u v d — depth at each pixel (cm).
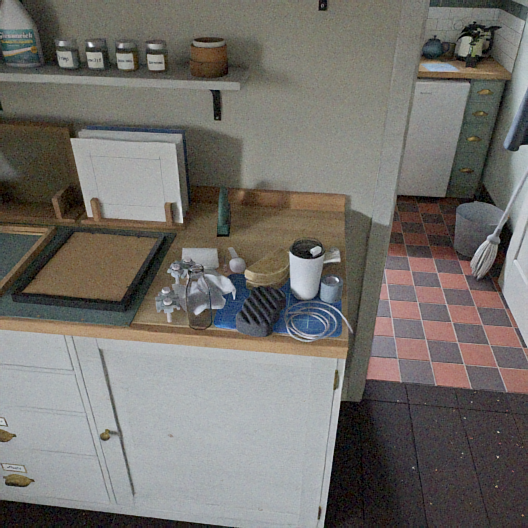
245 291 130.0
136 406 138.1
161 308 116.7
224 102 154.8
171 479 155.2
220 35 144.4
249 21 141.5
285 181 166.9
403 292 283.0
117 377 132.5
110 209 157.7
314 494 149.9
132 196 154.1
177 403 135.5
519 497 182.0
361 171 162.1
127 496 161.7
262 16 140.5
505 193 324.6
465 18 360.5
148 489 159.6
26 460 156.9
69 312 122.1
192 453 146.8
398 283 290.0
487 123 346.2
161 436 144.1
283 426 135.8
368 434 203.9
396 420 209.8
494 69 335.6
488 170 360.0
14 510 176.2
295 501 154.3
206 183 170.5
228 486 153.9
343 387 213.5
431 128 345.8
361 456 195.5
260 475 149.0
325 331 116.3
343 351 113.7
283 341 115.0
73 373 132.3
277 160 163.2
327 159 161.1
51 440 149.7
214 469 149.9
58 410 141.6
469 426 207.6
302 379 125.3
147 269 135.6
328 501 180.0
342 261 142.5
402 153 157.4
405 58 140.6
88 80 138.5
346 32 140.3
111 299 123.6
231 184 169.7
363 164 160.7
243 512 159.4
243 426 137.7
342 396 216.6
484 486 185.5
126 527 171.6
